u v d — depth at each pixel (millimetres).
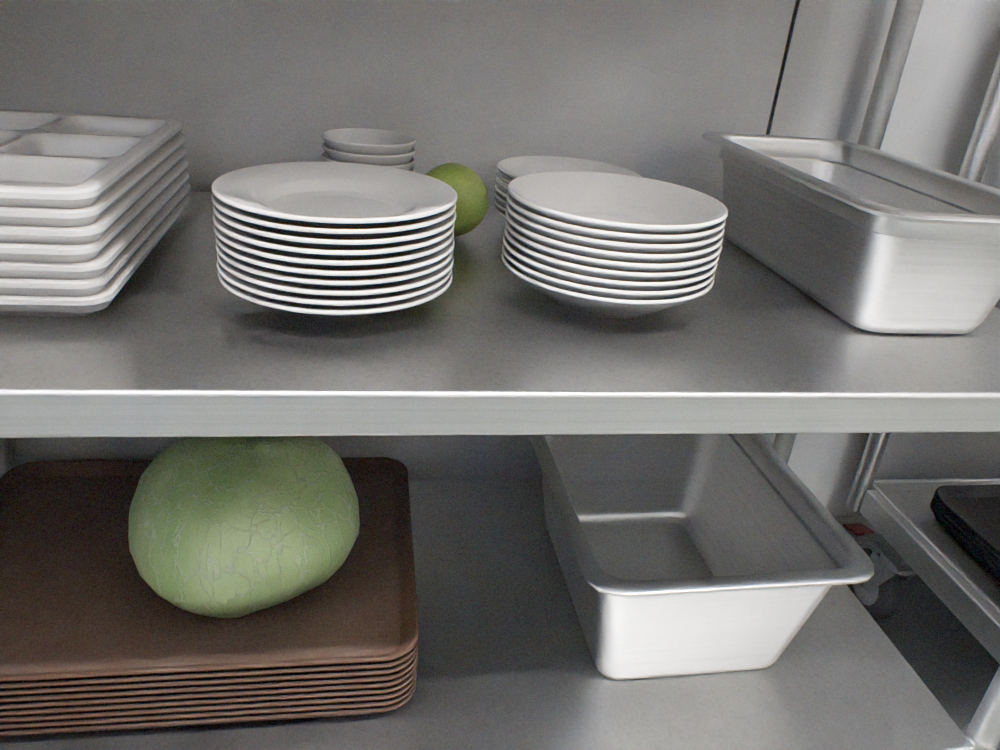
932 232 520
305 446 673
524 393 445
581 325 544
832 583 641
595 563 635
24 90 744
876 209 508
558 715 677
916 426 500
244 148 798
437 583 814
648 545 901
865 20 834
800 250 634
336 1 750
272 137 798
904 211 506
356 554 746
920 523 1028
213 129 785
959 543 995
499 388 446
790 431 486
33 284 453
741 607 670
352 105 795
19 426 406
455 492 965
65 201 436
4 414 402
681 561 880
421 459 1004
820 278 610
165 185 602
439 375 455
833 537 700
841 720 697
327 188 562
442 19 771
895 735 687
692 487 939
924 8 838
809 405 479
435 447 999
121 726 609
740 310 600
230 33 748
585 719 675
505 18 780
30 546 718
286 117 791
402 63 784
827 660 762
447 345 494
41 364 425
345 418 434
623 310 528
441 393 437
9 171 502
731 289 644
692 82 837
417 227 475
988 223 506
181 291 538
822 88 861
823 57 846
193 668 594
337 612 676
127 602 665
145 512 624
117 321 485
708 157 878
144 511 625
